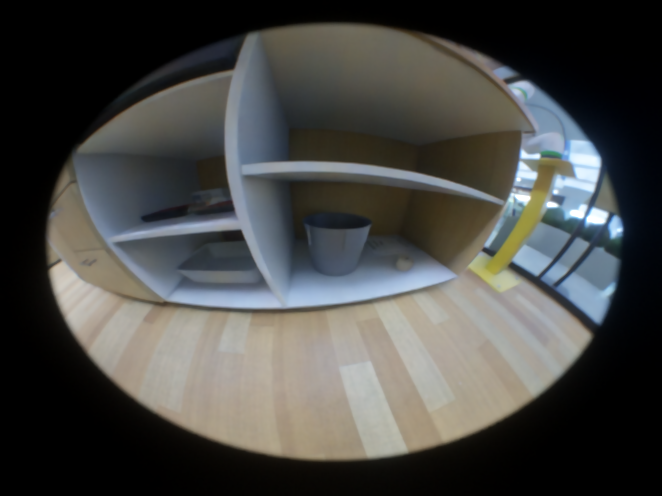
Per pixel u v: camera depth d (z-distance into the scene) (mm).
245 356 238
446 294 499
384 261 624
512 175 207
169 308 315
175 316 293
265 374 194
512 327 227
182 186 390
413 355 256
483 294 455
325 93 185
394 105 220
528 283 433
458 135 307
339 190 695
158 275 279
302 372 218
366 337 341
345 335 351
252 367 207
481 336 252
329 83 138
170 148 197
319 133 479
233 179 144
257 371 198
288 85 135
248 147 146
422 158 580
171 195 341
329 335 350
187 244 459
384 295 421
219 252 579
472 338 258
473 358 182
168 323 250
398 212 845
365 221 501
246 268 526
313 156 555
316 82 132
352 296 417
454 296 480
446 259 564
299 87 149
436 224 614
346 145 539
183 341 212
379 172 182
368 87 147
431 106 178
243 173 149
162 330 211
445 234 565
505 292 427
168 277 324
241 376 169
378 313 438
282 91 159
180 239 417
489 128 169
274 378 186
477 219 391
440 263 600
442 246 588
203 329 287
